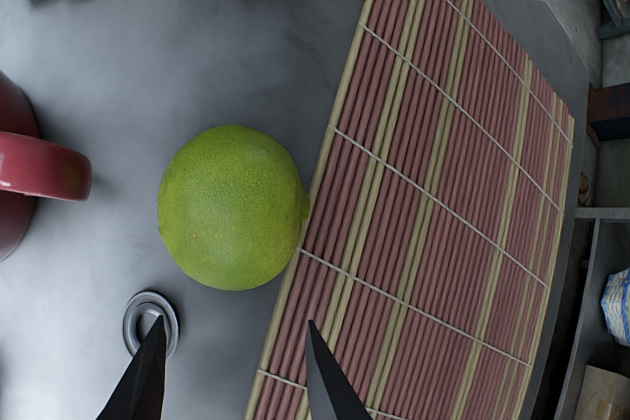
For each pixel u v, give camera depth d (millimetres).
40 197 165
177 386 194
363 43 228
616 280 1005
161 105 188
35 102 162
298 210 169
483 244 265
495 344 273
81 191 127
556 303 310
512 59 279
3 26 150
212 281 161
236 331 205
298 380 216
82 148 173
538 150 291
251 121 206
